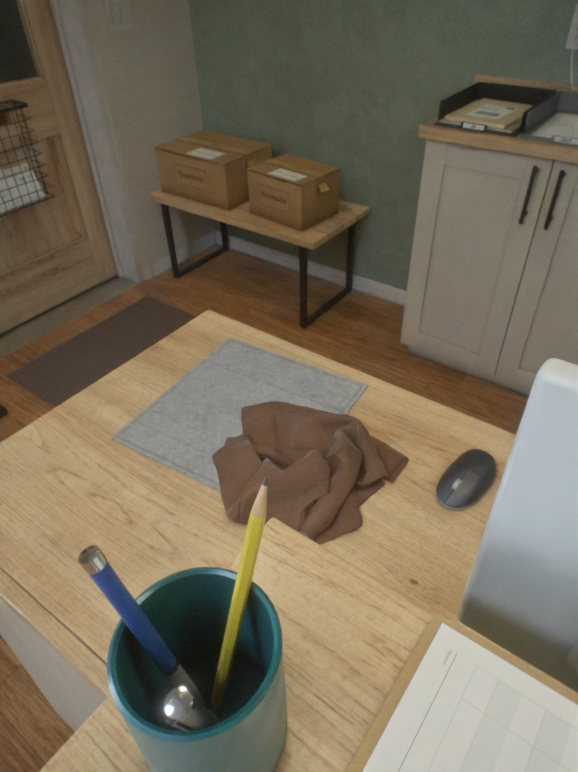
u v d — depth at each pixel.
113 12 2.205
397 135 2.223
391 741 0.310
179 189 2.556
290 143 2.541
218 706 0.306
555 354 1.891
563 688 0.330
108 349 2.384
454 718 0.318
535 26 1.773
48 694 1.136
